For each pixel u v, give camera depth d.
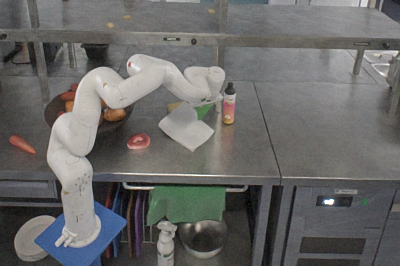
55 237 1.155
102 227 1.193
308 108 1.750
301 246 1.501
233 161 1.400
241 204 1.979
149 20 1.673
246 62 2.194
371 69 2.147
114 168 1.351
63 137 1.052
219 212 1.430
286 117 1.677
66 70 2.048
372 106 1.779
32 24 1.539
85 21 1.641
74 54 2.046
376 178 1.335
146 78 1.028
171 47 2.371
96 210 1.254
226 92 1.559
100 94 1.025
